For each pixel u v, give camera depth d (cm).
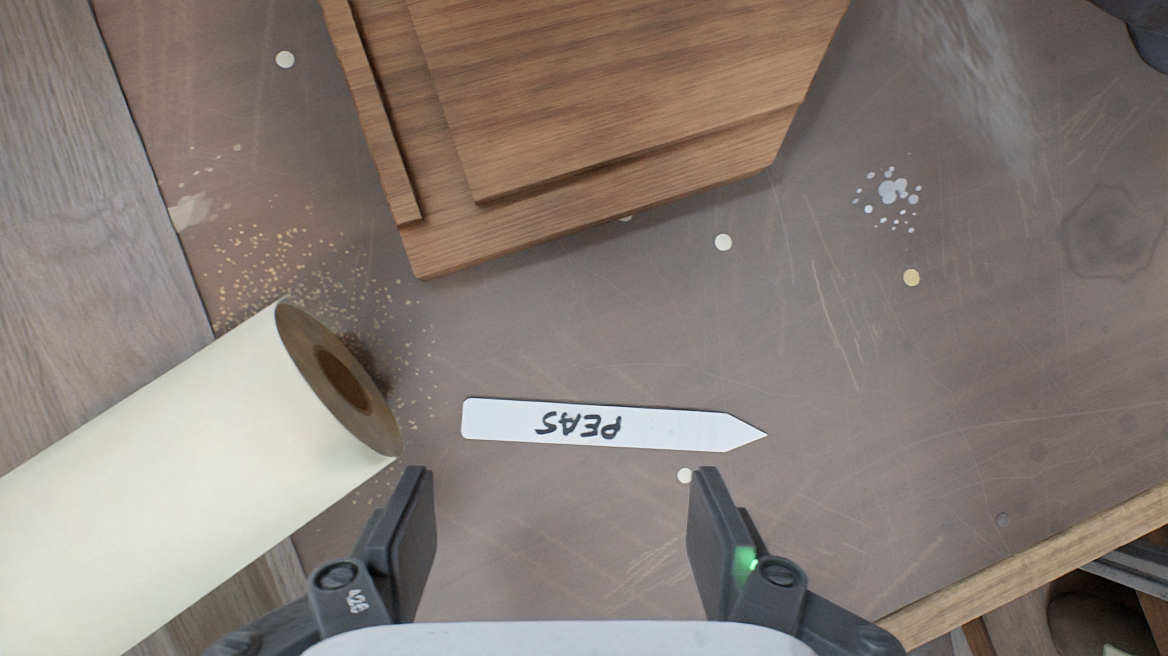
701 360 23.4
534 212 21.7
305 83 22.3
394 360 22.1
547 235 21.7
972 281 24.9
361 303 22.1
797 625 12.1
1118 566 62.7
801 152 24.4
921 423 24.3
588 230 23.2
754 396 23.6
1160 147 26.3
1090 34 26.2
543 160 21.2
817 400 23.9
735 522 14.2
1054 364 25.2
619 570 22.6
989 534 24.4
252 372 15.6
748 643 10.0
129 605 15.6
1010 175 25.4
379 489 21.8
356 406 19.6
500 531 22.2
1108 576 63.3
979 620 103.9
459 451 22.2
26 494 15.3
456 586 21.9
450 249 21.2
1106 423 25.3
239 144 21.9
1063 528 24.8
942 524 24.2
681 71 22.0
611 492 22.7
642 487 22.9
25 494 15.3
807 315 24.0
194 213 21.6
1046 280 25.3
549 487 22.5
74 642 15.3
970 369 24.7
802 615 12.3
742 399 23.5
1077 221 25.7
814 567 23.5
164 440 15.2
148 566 15.3
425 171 21.3
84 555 14.8
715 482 15.9
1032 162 25.6
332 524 21.5
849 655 11.4
